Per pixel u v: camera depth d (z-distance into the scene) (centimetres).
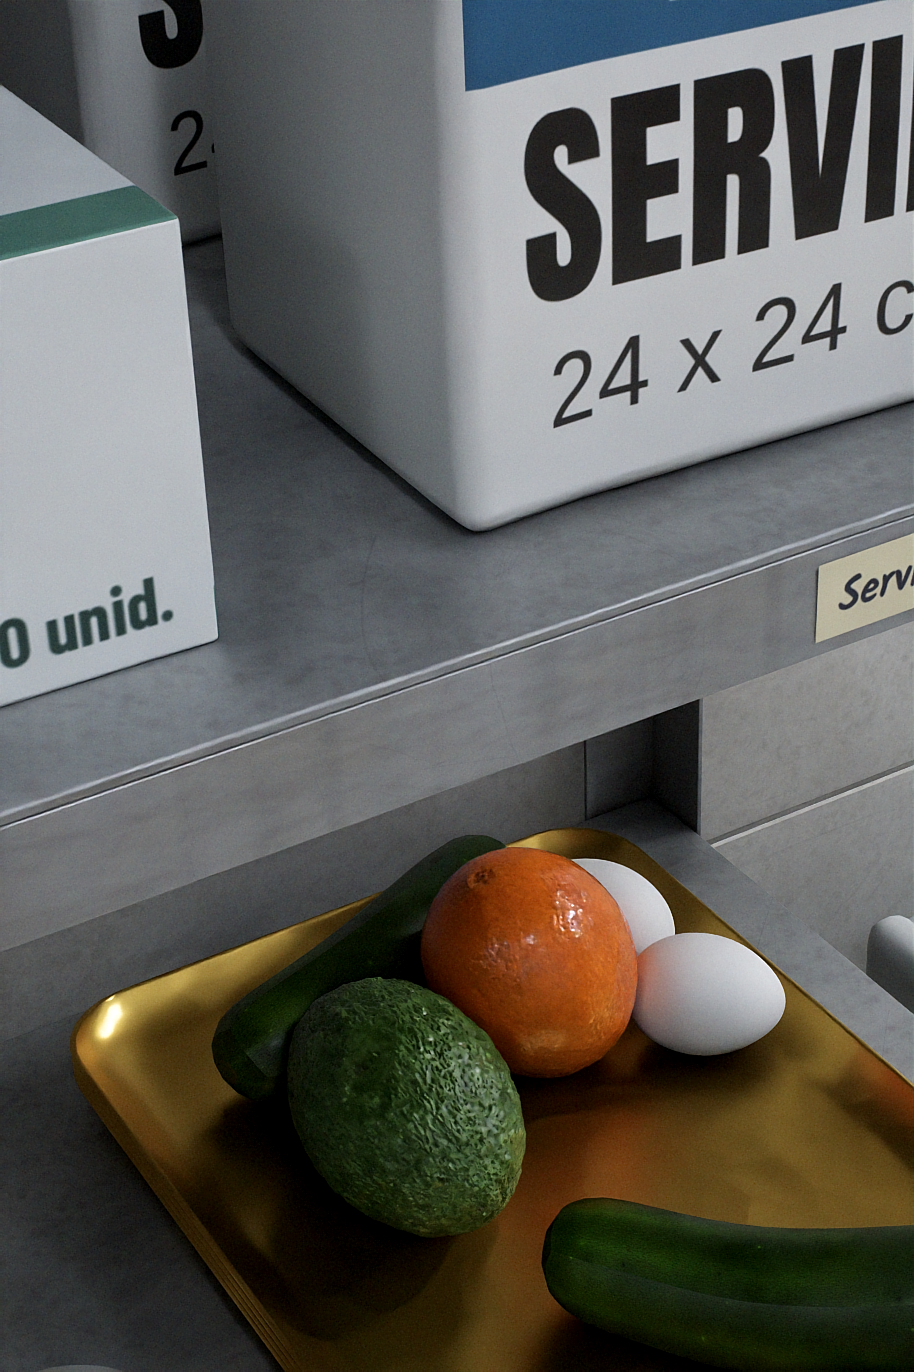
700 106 52.6
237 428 60.1
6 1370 84.0
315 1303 84.1
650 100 51.9
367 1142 83.1
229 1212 87.7
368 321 55.5
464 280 51.8
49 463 48.2
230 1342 84.7
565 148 51.5
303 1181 88.9
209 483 57.8
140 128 66.5
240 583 53.9
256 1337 84.8
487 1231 86.6
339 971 91.6
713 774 114.1
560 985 87.7
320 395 59.4
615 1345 82.1
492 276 51.9
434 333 53.0
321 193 55.5
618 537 55.0
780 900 120.2
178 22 65.8
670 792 109.1
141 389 48.4
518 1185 88.4
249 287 61.3
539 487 55.1
